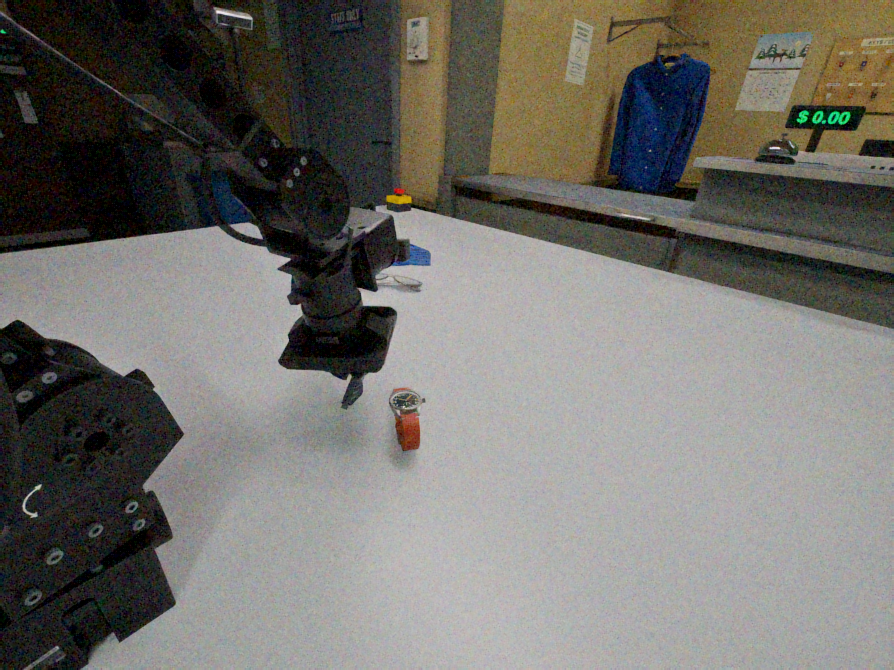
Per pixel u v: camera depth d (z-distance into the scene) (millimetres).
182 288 800
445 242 1204
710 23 2766
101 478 238
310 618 291
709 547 358
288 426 467
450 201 1782
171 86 240
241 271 900
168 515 358
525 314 777
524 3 1808
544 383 573
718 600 318
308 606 298
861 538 375
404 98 1793
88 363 248
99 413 228
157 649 270
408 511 375
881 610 318
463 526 364
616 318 784
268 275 887
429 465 426
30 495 210
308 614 293
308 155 318
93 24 214
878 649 293
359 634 284
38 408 203
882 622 310
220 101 291
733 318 814
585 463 440
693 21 2825
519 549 347
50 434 210
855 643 296
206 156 295
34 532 215
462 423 488
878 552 363
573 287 923
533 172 2297
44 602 231
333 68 2191
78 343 600
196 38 3079
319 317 409
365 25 1938
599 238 1396
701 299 899
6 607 213
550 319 763
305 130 2507
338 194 356
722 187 1122
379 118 2053
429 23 1591
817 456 470
